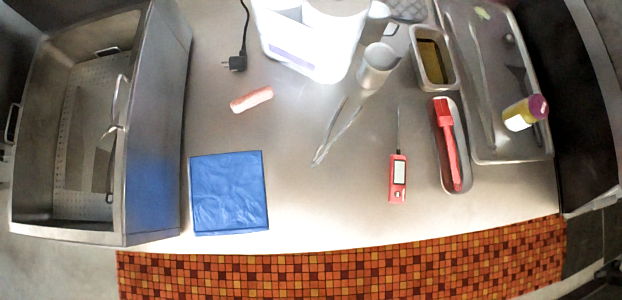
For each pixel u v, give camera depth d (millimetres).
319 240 514
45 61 373
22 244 1136
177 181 495
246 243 505
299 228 516
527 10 597
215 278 1211
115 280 1169
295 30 416
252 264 1234
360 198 532
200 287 1197
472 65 604
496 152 550
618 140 365
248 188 517
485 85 584
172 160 477
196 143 535
